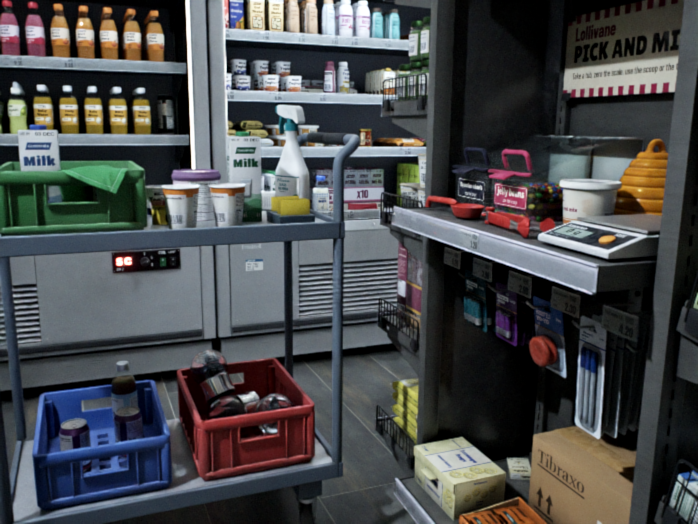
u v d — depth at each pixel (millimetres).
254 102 3133
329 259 2792
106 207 1331
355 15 2939
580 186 1053
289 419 1570
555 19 1442
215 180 1548
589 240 900
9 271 1606
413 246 1556
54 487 1399
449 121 1396
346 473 1990
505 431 1617
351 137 1476
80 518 1383
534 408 1633
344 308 2873
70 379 2516
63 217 1305
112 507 1405
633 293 1250
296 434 1591
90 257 2432
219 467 1533
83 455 1402
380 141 3245
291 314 1902
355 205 3254
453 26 1357
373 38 2897
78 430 1510
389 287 2945
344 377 2752
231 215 1434
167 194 1387
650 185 1078
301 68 3186
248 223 1518
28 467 1581
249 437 1720
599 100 1357
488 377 1568
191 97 2481
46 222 1295
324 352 3054
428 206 1371
